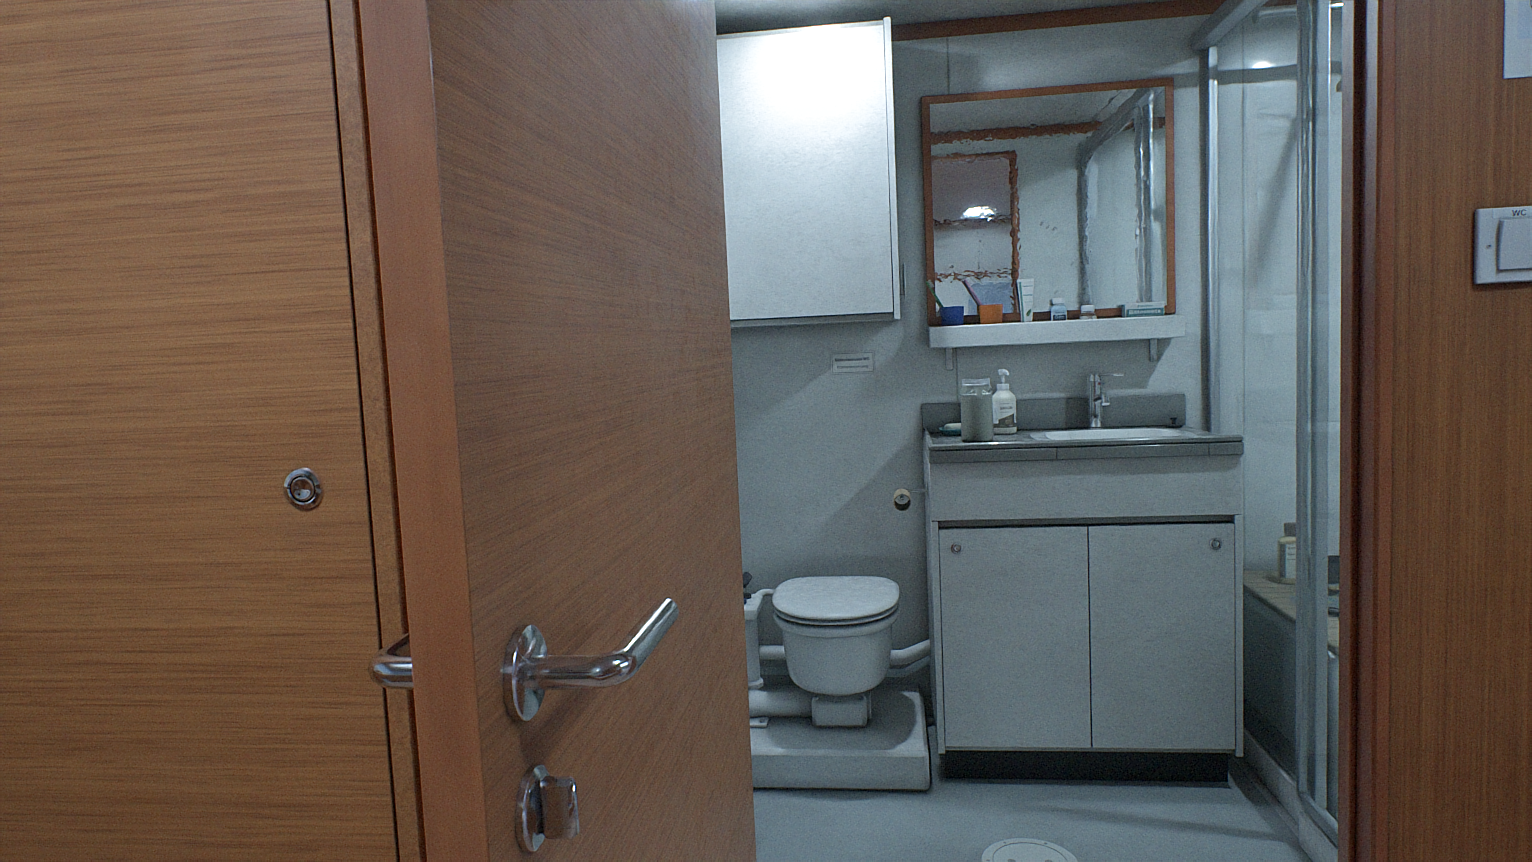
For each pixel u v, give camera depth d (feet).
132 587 2.369
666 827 2.682
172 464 2.325
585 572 2.061
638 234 2.601
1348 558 3.968
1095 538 7.873
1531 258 3.616
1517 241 3.612
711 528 3.490
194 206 2.257
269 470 2.294
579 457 2.047
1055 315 9.000
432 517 1.494
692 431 3.216
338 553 2.291
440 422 1.479
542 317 1.857
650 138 2.773
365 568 2.285
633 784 2.370
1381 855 3.903
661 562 2.730
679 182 3.147
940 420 9.399
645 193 2.693
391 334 1.476
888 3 8.559
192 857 2.417
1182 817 7.535
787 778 8.264
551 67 1.957
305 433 2.274
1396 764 3.887
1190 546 7.783
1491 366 3.708
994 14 8.986
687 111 3.317
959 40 9.100
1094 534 7.872
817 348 9.534
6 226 2.324
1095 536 7.872
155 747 2.402
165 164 2.257
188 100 2.235
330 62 2.184
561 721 1.884
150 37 2.233
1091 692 7.991
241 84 2.215
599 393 2.203
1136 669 7.927
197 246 2.266
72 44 2.259
